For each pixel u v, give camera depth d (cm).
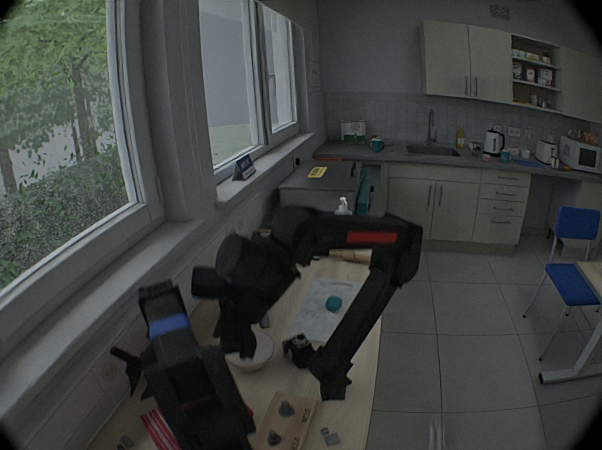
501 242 242.2
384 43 252.3
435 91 231.6
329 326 88.4
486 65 207.3
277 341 85.3
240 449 27.7
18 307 43.8
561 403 106.2
